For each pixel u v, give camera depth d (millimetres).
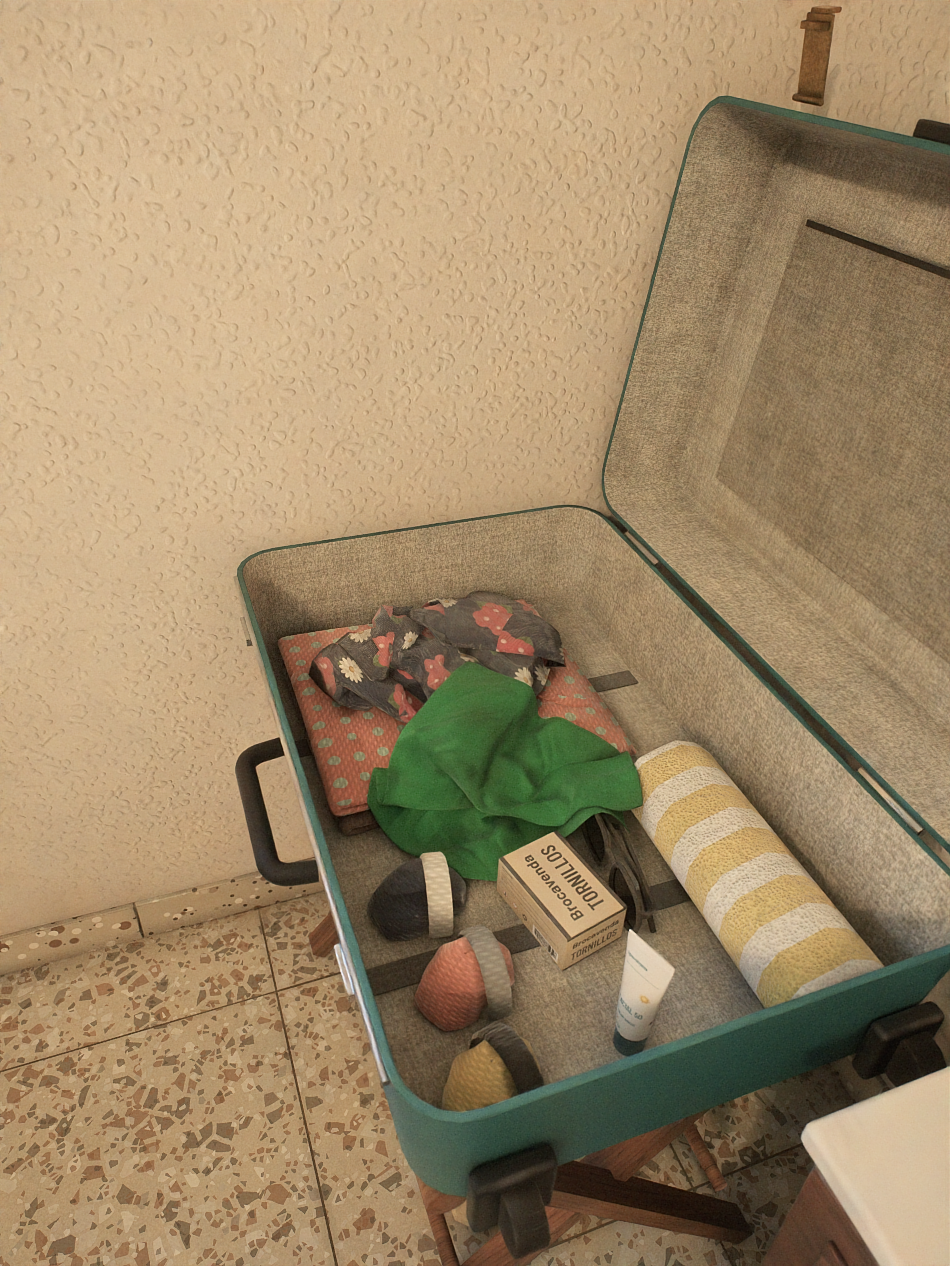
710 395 1061
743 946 712
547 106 860
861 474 855
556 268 953
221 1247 990
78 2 701
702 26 867
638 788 830
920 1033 648
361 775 853
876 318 827
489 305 950
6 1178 1038
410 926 750
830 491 892
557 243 938
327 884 648
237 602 1048
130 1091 1122
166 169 783
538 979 734
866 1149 527
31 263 788
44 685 1023
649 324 1002
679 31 862
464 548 1085
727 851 755
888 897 725
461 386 991
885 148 779
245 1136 1083
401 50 793
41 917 1218
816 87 783
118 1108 1105
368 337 926
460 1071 630
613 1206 808
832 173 871
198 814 1210
